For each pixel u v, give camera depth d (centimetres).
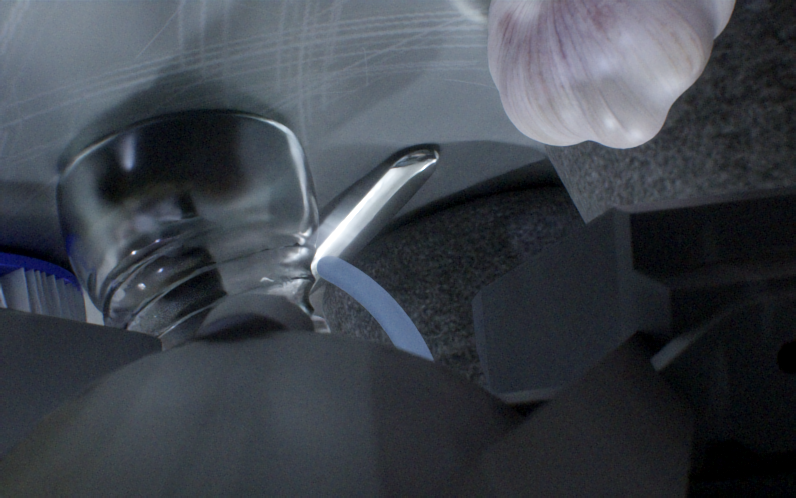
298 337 6.7
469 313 32.9
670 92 18.0
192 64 21.0
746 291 8.3
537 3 18.6
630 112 17.9
